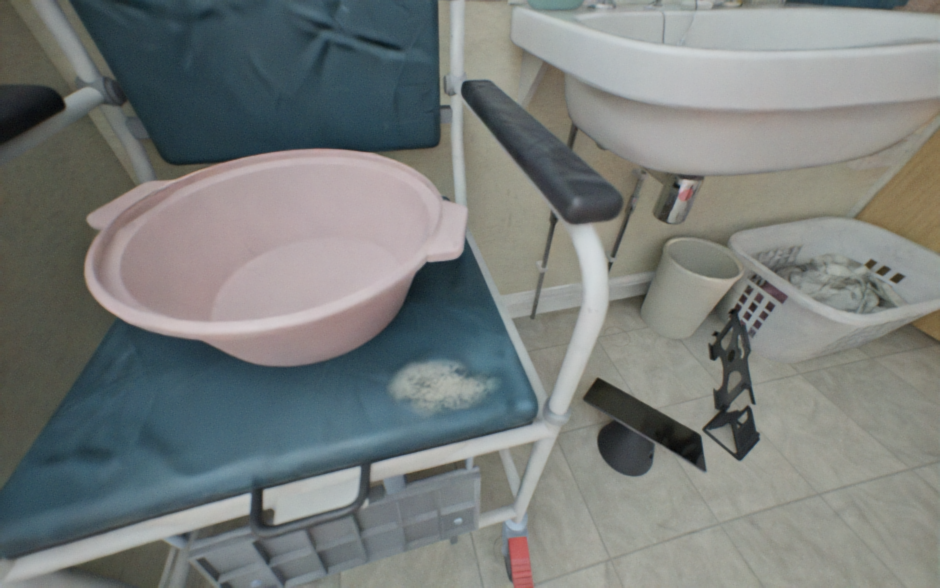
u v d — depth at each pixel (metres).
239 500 0.327
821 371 1.051
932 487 0.835
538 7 0.574
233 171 0.460
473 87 0.470
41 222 0.482
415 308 0.434
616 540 0.729
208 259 0.434
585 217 0.269
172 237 0.398
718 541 0.736
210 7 0.457
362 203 0.505
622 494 0.791
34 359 0.447
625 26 0.584
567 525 0.745
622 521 0.753
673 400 0.965
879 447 0.895
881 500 0.809
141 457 0.300
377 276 0.468
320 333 0.315
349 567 0.523
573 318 1.175
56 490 0.283
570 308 1.208
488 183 0.849
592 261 0.279
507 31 0.657
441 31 0.632
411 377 0.363
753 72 0.347
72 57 0.472
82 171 0.559
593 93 0.474
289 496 0.339
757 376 1.030
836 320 0.863
